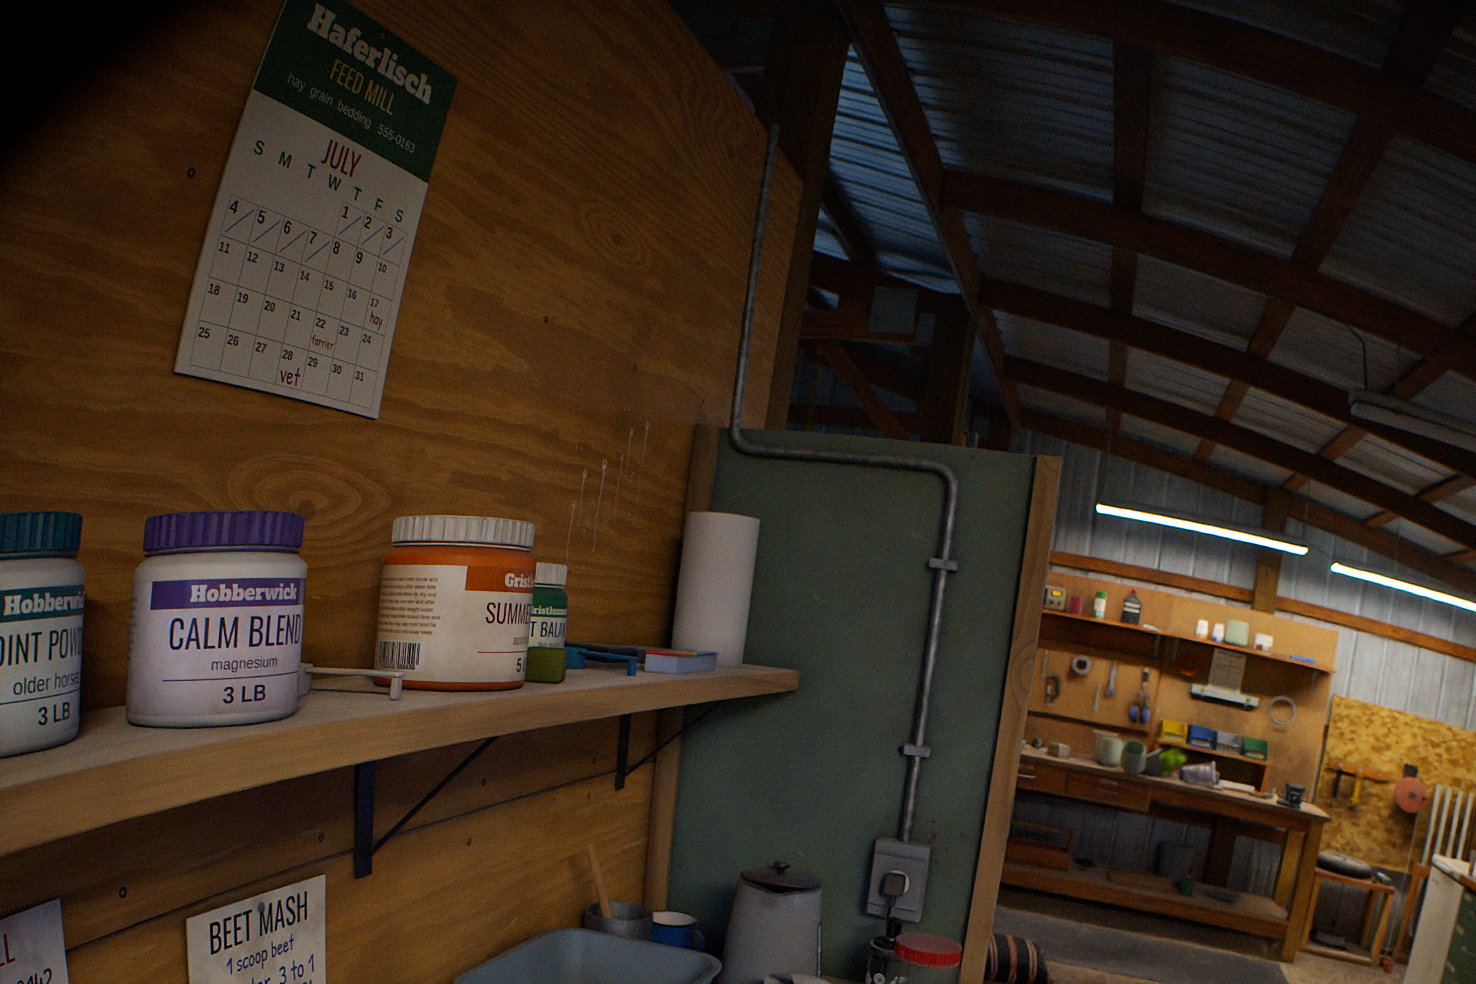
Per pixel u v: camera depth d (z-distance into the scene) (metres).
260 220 0.593
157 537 0.510
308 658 0.867
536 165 0.925
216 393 0.640
